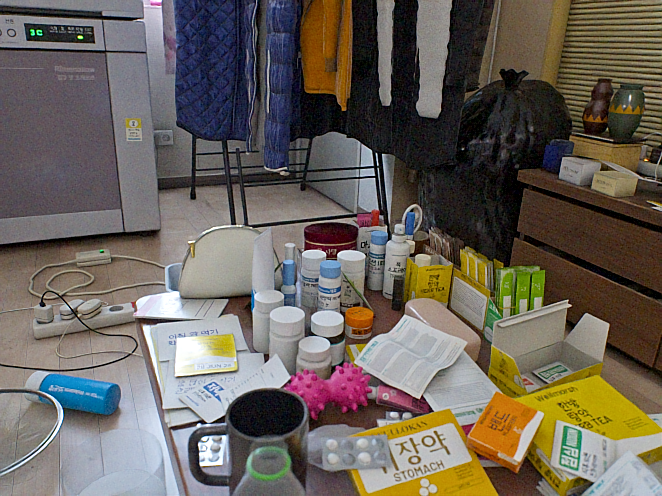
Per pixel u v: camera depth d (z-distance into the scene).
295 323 0.730
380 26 1.633
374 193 2.377
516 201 1.802
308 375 0.664
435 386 0.685
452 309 0.968
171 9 2.584
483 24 1.650
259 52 1.660
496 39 2.201
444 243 0.974
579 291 1.518
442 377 0.703
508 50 2.149
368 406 0.701
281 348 0.739
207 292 0.952
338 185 2.707
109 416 1.149
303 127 2.178
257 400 0.556
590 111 1.633
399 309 0.959
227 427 0.503
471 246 1.901
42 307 1.419
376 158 2.325
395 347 0.733
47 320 1.423
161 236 2.204
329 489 0.567
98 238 2.153
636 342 1.376
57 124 1.898
